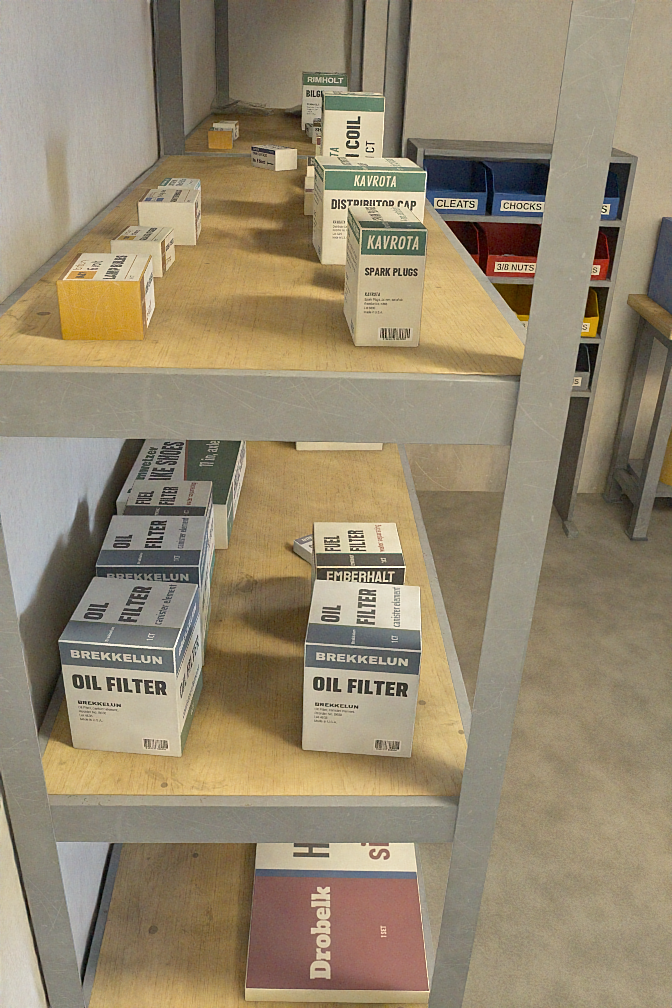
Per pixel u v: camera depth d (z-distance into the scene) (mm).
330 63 2789
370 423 643
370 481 1427
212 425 640
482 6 2724
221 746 890
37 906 878
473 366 653
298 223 1114
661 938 1789
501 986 1687
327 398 632
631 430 3354
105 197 1209
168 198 979
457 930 917
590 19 519
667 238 2979
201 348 668
